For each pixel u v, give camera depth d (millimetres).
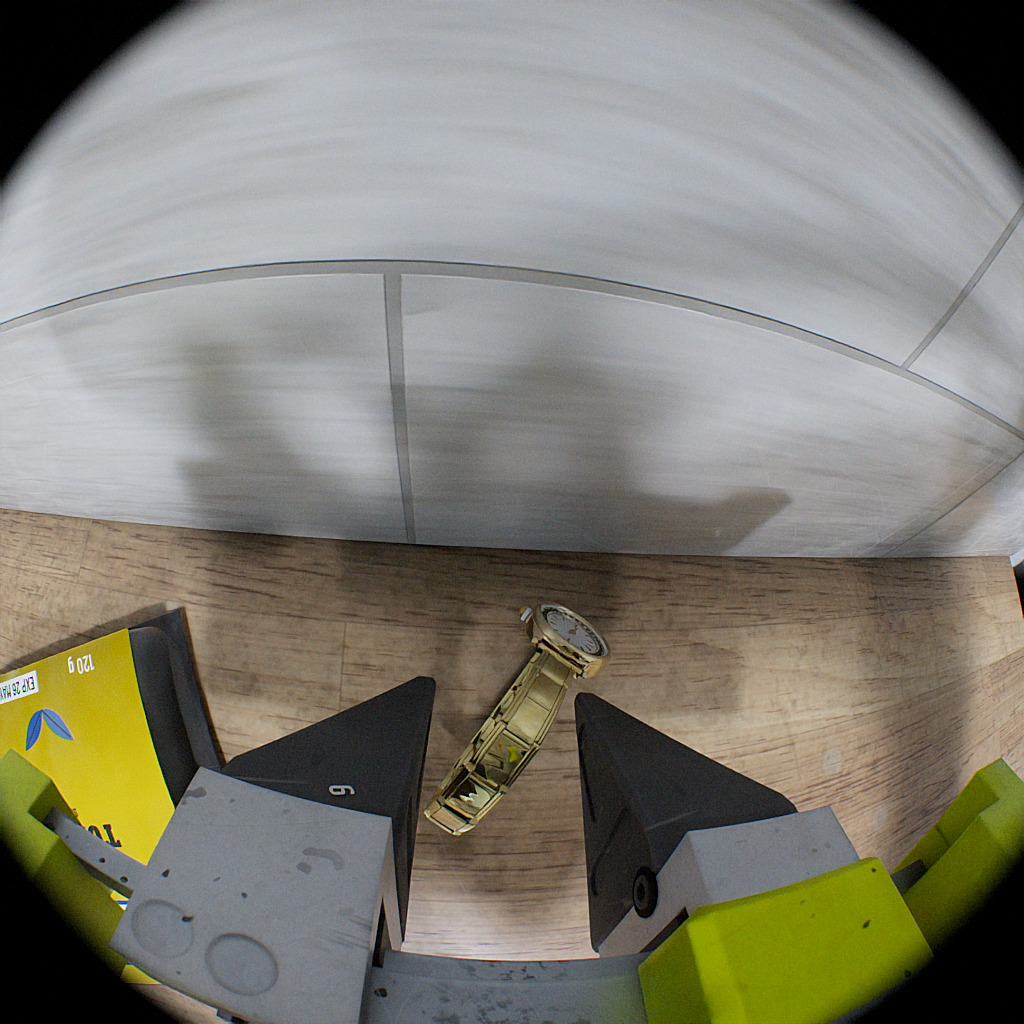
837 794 128
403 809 54
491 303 70
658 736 85
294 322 70
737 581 163
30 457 93
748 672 147
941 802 125
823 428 96
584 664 114
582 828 119
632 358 81
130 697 95
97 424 86
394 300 68
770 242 56
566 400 91
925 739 140
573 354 80
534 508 130
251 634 130
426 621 141
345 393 87
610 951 51
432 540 148
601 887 65
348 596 141
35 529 125
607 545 153
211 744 109
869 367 77
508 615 146
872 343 71
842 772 132
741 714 140
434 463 110
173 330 67
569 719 134
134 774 85
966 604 177
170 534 139
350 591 142
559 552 158
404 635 138
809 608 162
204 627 128
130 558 132
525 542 150
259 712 120
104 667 96
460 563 151
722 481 118
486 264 63
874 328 67
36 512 127
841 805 126
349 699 127
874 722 143
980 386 74
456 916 101
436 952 94
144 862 73
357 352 78
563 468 113
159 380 77
